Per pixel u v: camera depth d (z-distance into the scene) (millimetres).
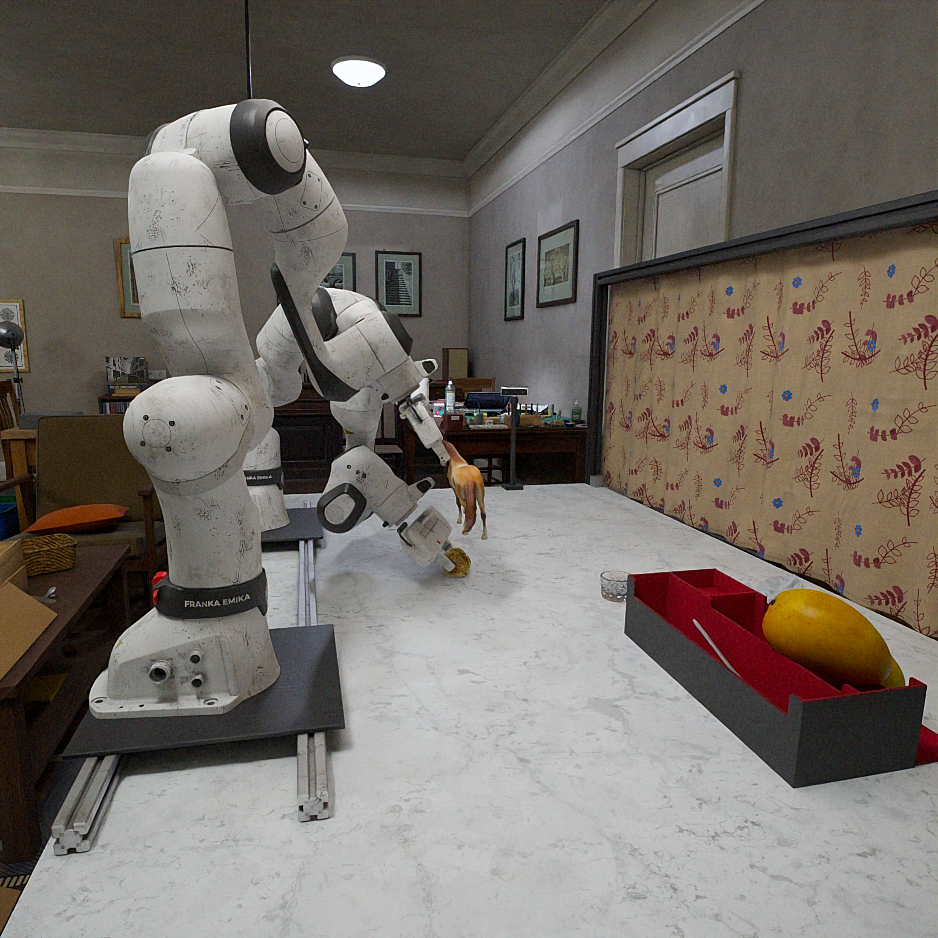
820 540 1370
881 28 1912
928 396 1111
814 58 2167
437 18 3529
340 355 1096
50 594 1954
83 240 5671
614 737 808
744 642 908
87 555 2326
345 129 5368
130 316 5844
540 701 890
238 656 805
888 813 673
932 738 800
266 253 6055
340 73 4109
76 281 5712
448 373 6306
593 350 2256
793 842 633
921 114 1803
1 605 1650
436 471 6385
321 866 598
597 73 3699
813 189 2200
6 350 5657
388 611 1190
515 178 5060
